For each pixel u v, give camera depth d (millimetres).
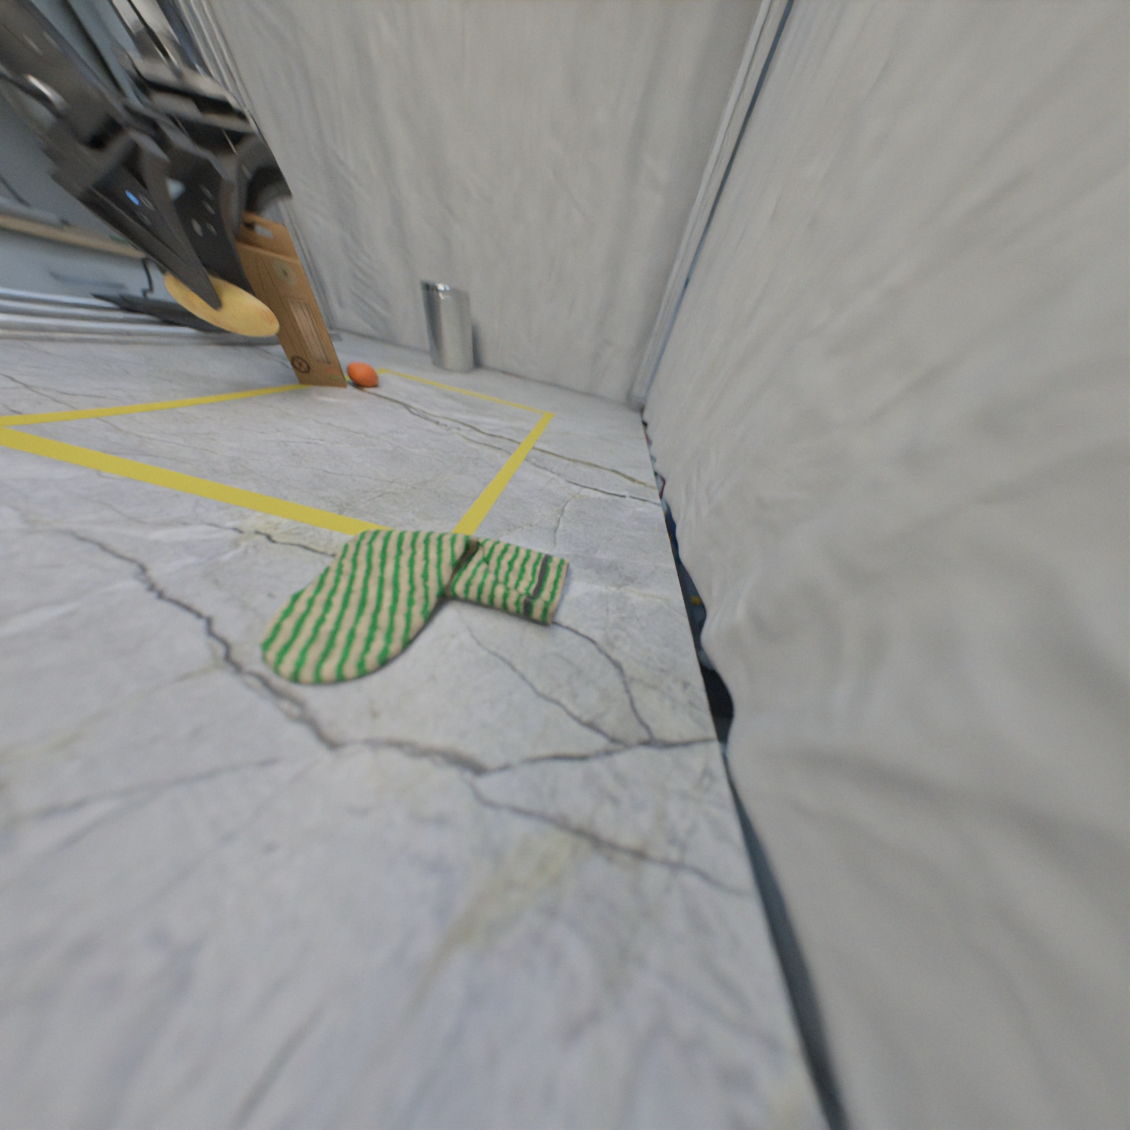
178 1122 83
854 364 162
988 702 82
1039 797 75
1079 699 71
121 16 319
